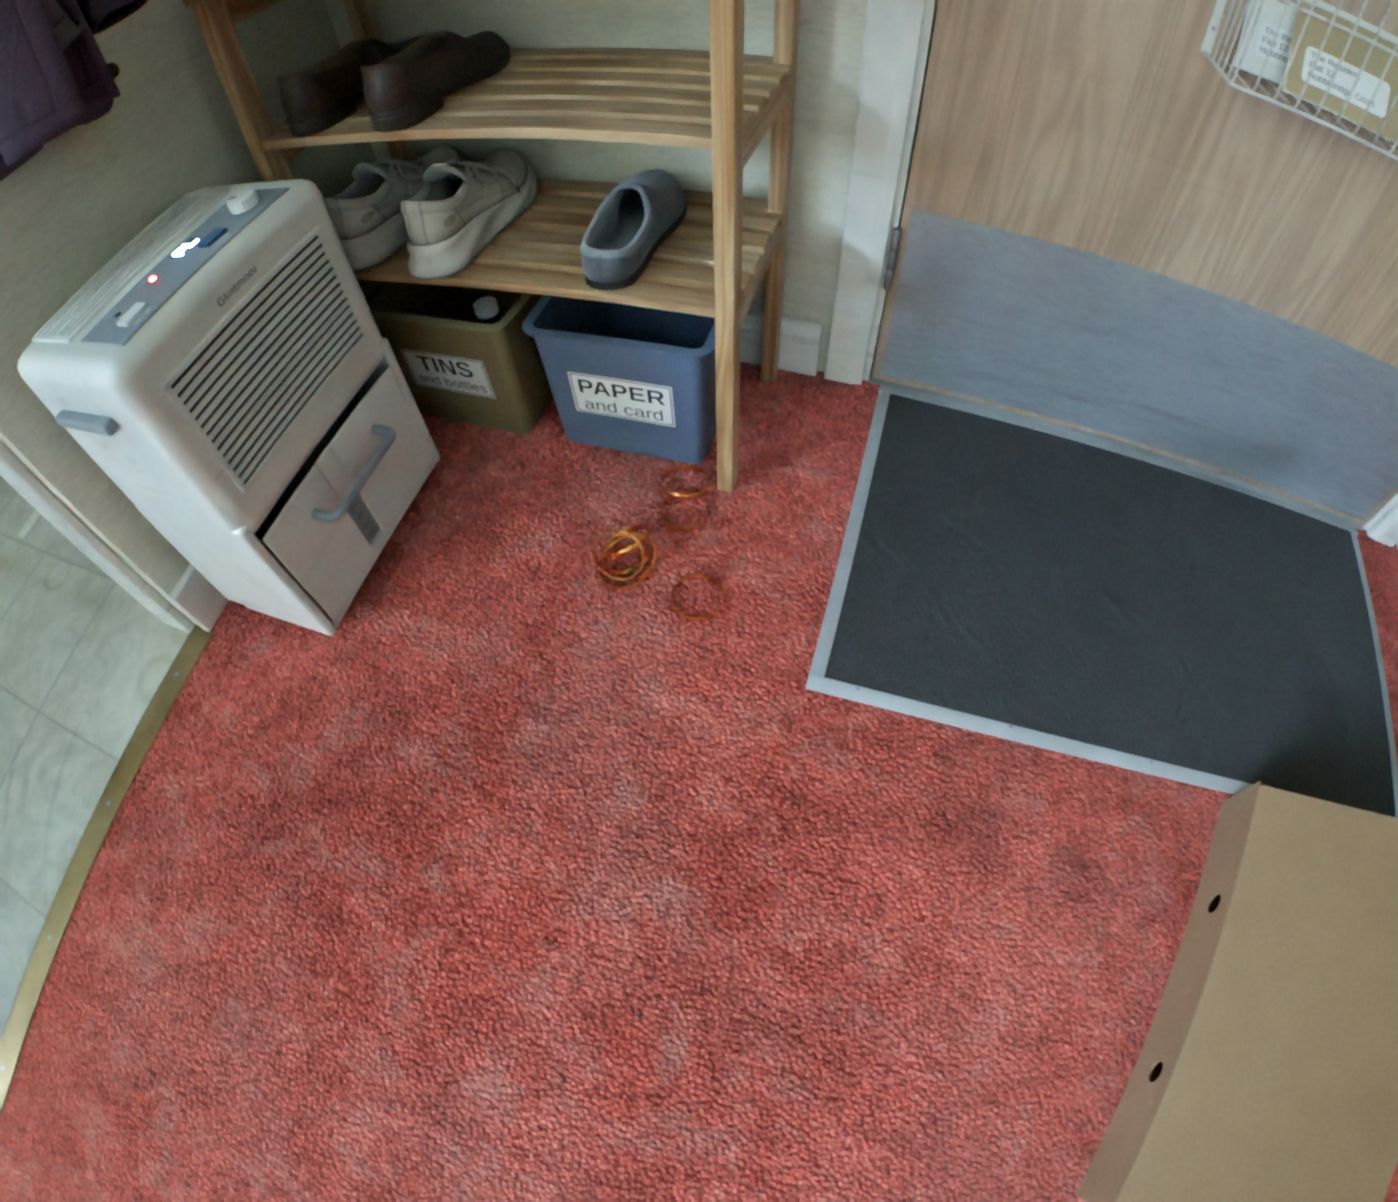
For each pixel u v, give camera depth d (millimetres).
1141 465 1024
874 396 1100
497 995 691
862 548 951
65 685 876
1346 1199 381
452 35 625
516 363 952
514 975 702
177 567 844
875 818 779
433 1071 649
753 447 1049
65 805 783
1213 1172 467
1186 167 649
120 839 765
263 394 644
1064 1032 651
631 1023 678
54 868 738
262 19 642
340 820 785
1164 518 973
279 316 627
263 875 750
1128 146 659
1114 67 587
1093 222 760
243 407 621
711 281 767
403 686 871
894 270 918
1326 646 858
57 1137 564
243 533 673
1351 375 764
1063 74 617
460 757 824
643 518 988
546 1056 661
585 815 789
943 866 749
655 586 934
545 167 922
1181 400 929
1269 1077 497
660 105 610
